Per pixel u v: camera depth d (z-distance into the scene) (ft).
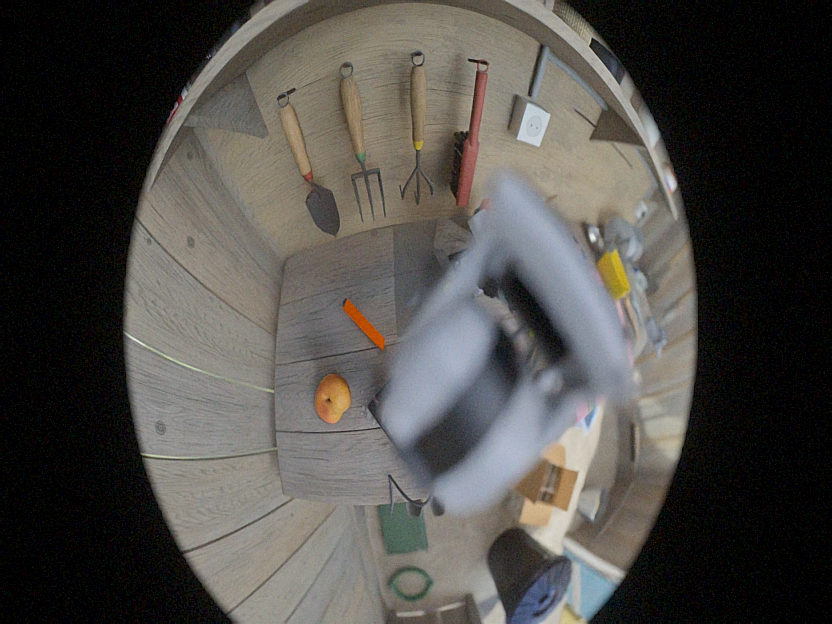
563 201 1.589
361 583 1.886
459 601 2.363
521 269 0.350
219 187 0.723
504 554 2.294
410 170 1.325
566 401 0.181
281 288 1.800
